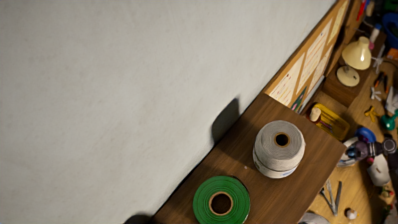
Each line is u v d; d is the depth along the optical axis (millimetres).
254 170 396
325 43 637
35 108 133
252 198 380
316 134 392
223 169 409
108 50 150
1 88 107
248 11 245
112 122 198
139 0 141
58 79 134
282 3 293
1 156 130
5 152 131
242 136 423
